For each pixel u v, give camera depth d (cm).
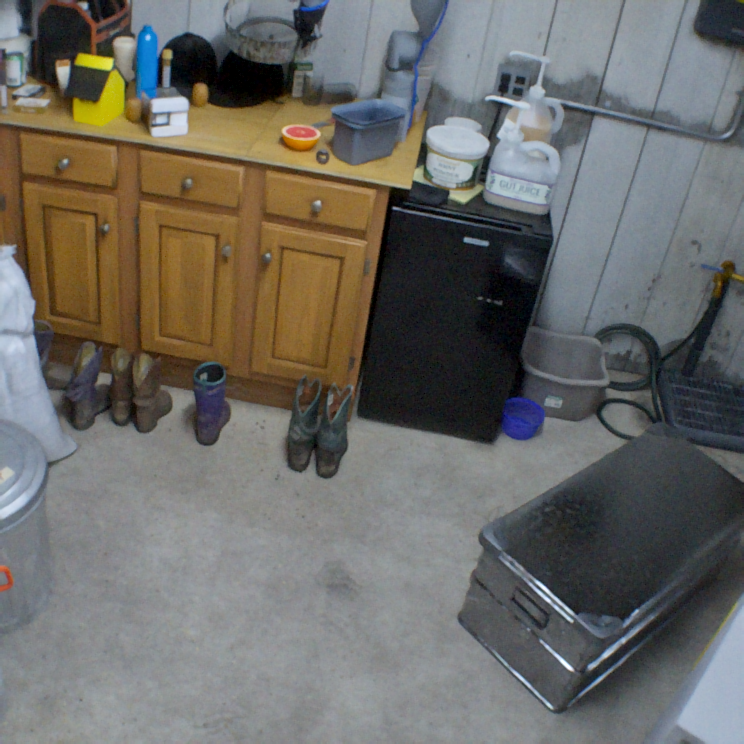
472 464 279.5
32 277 263.9
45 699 187.6
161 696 194.6
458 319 259.6
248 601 221.9
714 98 268.8
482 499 267.0
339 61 276.9
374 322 263.6
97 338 275.2
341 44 273.4
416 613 227.5
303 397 261.7
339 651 213.8
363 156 236.8
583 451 293.4
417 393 277.5
